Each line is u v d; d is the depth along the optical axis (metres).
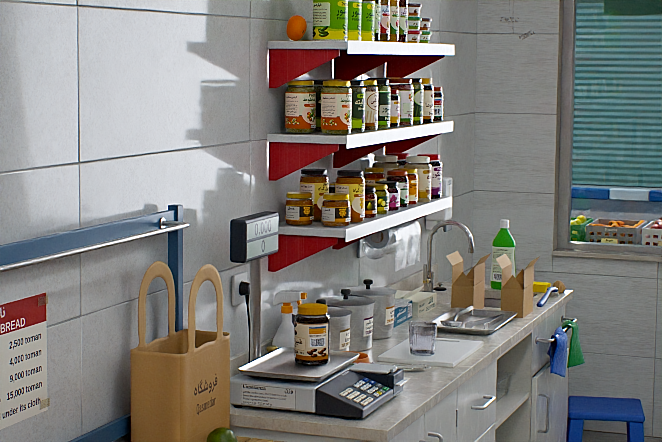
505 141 6.067
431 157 4.810
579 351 5.222
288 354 3.794
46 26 2.917
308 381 3.551
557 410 5.297
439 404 3.799
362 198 4.107
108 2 3.148
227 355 3.376
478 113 6.097
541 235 6.054
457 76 5.809
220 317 3.335
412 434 3.581
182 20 3.489
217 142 3.710
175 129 3.482
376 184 4.335
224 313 3.802
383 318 4.448
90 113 3.098
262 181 3.995
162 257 3.449
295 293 3.967
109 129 3.179
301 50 3.951
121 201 3.246
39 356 2.951
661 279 5.893
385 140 4.226
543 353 5.100
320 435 3.430
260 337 3.696
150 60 3.344
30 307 2.910
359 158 4.470
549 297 5.264
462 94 5.894
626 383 5.990
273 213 3.729
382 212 4.316
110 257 3.211
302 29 3.925
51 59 2.941
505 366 4.954
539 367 5.048
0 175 2.789
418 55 4.902
